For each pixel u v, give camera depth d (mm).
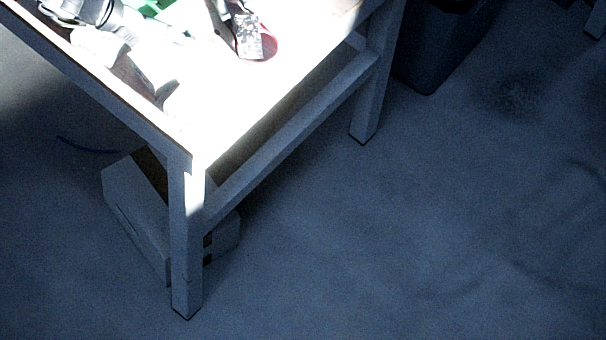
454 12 2931
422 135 3260
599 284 3095
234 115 2306
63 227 3063
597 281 3099
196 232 2625
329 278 3050
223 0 2403
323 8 2434
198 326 2968
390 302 3032
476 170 3222
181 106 2266
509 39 3423
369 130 3179
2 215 3066
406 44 3175
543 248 3131
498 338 3008
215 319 2979
